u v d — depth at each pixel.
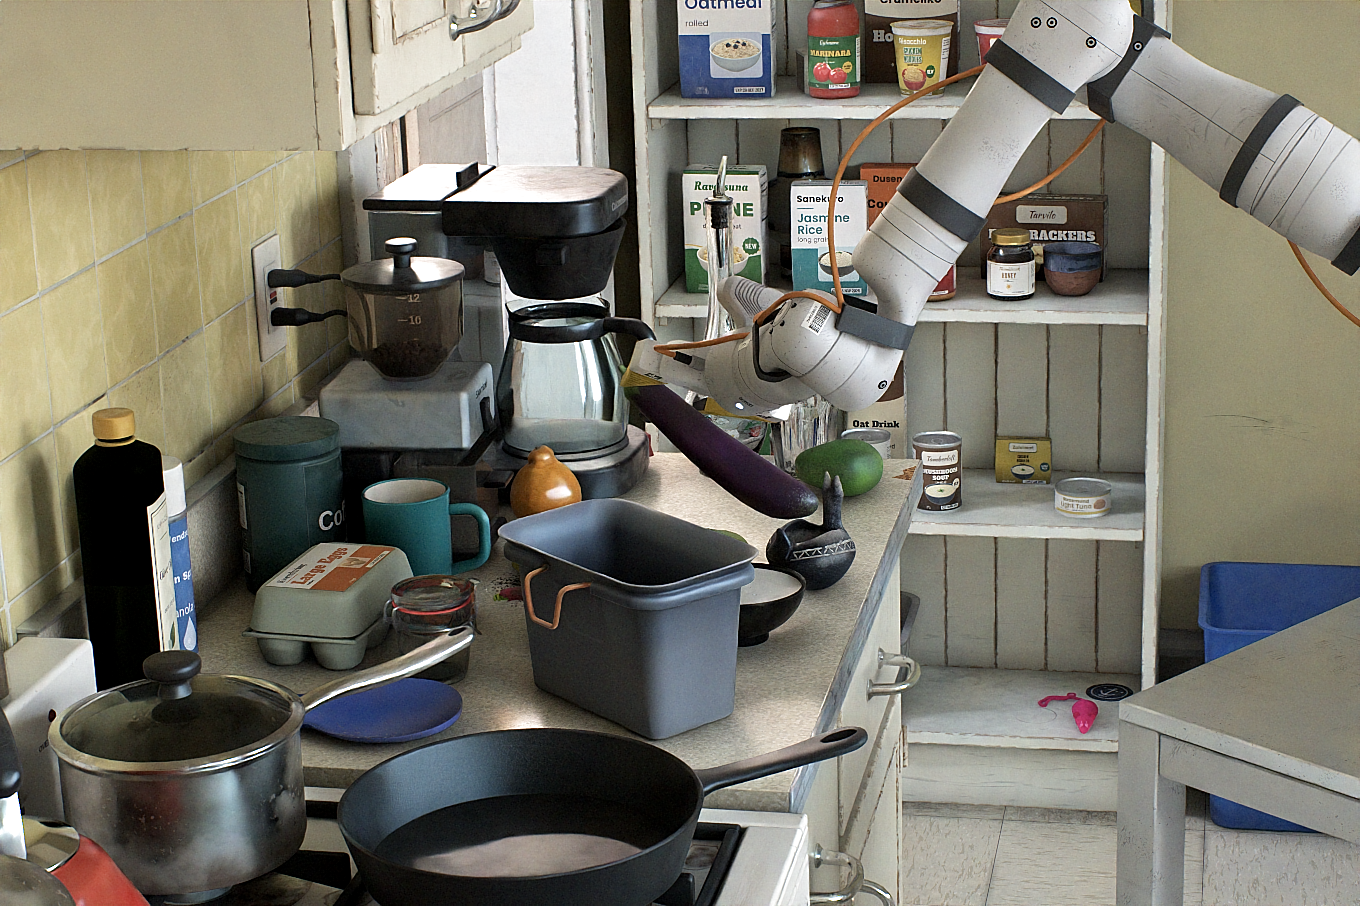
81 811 1.850
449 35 2.107
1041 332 4.191
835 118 3.874
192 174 2.434
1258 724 2.031
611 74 4.069
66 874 1.601
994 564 4.316
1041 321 3.900
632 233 4.241
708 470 2.422
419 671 2.015
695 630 2.091
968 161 2.070
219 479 2.468
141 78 1.940
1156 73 2.104
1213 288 4.157
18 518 2.099
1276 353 4.167
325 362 2.806
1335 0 3.996
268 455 2.406
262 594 2.273
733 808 2.020
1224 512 4.257
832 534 2.406
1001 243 3.939
